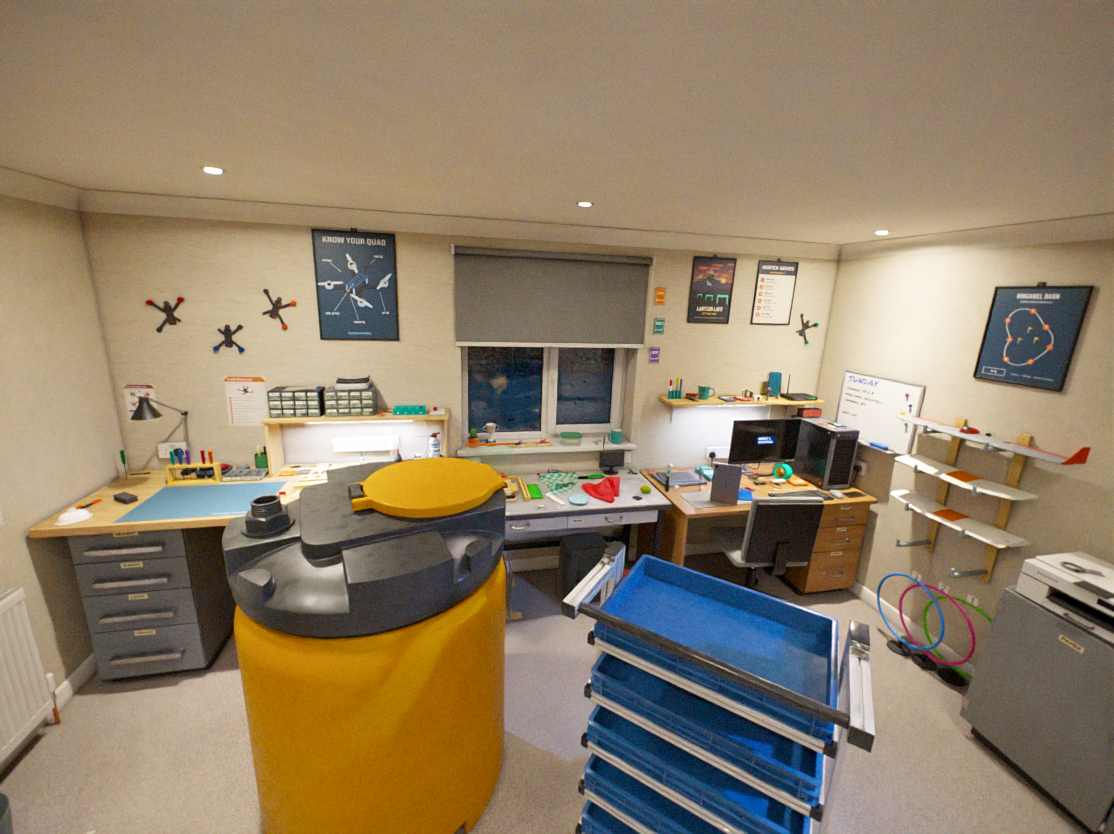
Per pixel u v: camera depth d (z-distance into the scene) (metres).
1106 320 1.981
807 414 3.344
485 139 1.285
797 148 1.260
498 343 2.916
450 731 1.546
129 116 1.211
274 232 2.531
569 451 3.174
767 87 0.909
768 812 1.221
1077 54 0.751
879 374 3.035
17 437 1.975
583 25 0.724
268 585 1.319
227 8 0.715
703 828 1.342
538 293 2.907
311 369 2.737
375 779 1.440
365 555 1.404
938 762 2.060
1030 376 2.240
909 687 2.461
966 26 0.689
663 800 1.413
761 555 2.699
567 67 0.859
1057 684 1.849
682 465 3.458
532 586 3.187
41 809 1.747
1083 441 2.059
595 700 1.342
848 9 0.659
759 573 3.442
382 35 0.774
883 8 0.654
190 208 2.410
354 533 1.478
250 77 0.952
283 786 1.466
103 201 2.322
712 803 1.208
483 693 1.663
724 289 3.189
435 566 1.374
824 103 0.971
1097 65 0.782
